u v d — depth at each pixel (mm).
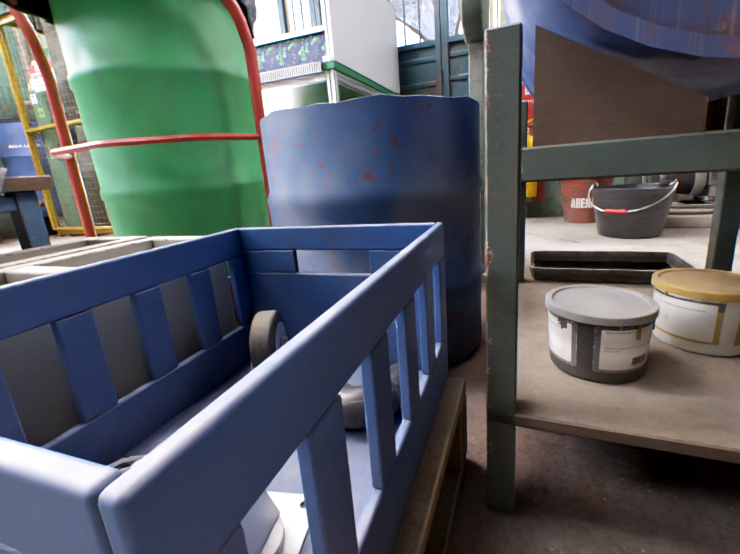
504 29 310
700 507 419
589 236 1830
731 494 431
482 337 864
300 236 503
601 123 305
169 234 1037
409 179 616
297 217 673
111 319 412
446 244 671
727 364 455
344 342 188
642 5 253
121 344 423
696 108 281
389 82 2569
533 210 2539
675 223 1856
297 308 536
